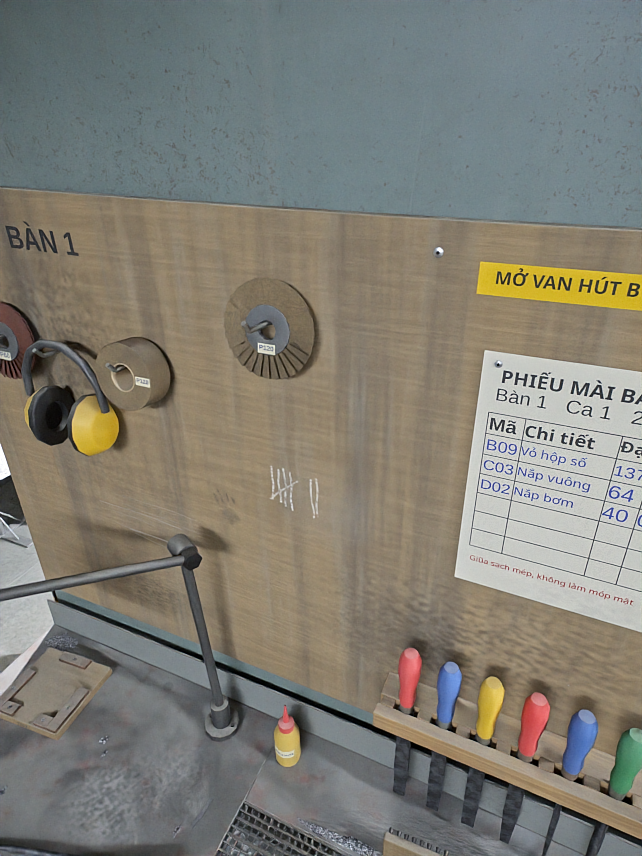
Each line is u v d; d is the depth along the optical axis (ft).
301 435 2.364
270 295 2.064
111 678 3.637
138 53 1.972
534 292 1.736
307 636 2.947
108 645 3.841
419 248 1.820
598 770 2.391
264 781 3.083
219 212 2.056
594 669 2.284
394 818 2.923
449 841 2.835
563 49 1.498
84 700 3.453
